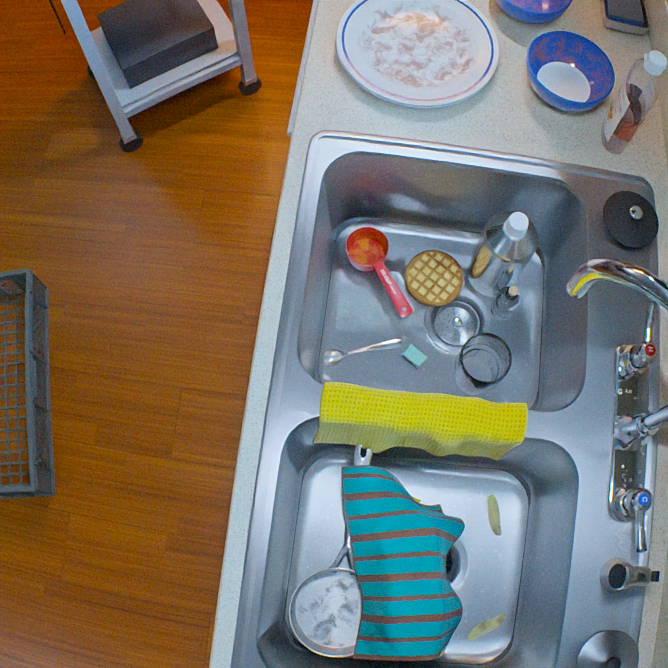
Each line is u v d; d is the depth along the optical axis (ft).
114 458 6.194
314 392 3.301
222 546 5.976
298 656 3.397
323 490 3.819
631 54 3.892
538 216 3.971
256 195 6.924
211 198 6.919
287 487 3.457
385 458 3.844
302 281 3.455
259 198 6.914
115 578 5.879
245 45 6.468
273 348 3.369
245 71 6.835
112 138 7.142
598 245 3.509
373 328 4.079
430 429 3.232
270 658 3.057
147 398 6.353
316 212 3.571
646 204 3.529
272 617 3.349
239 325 6.547
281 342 3.364
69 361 6.452
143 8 6.386
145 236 6.809
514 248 3.574
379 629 3.291
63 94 7.332
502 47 3.881
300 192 3.597
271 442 3.232
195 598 5.839
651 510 3.114
